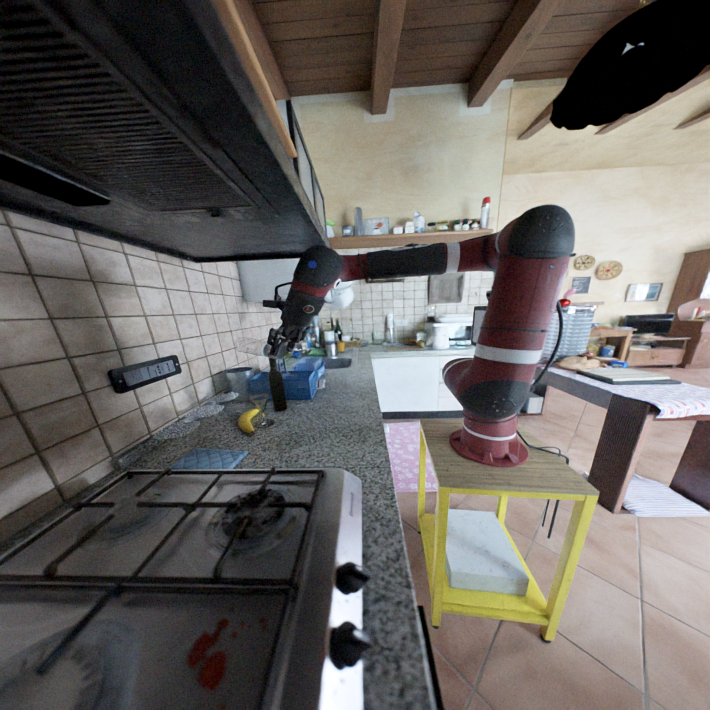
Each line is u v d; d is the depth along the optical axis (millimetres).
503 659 703
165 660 234
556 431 1929
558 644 729
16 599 290
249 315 1291
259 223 546
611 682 653
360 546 357
